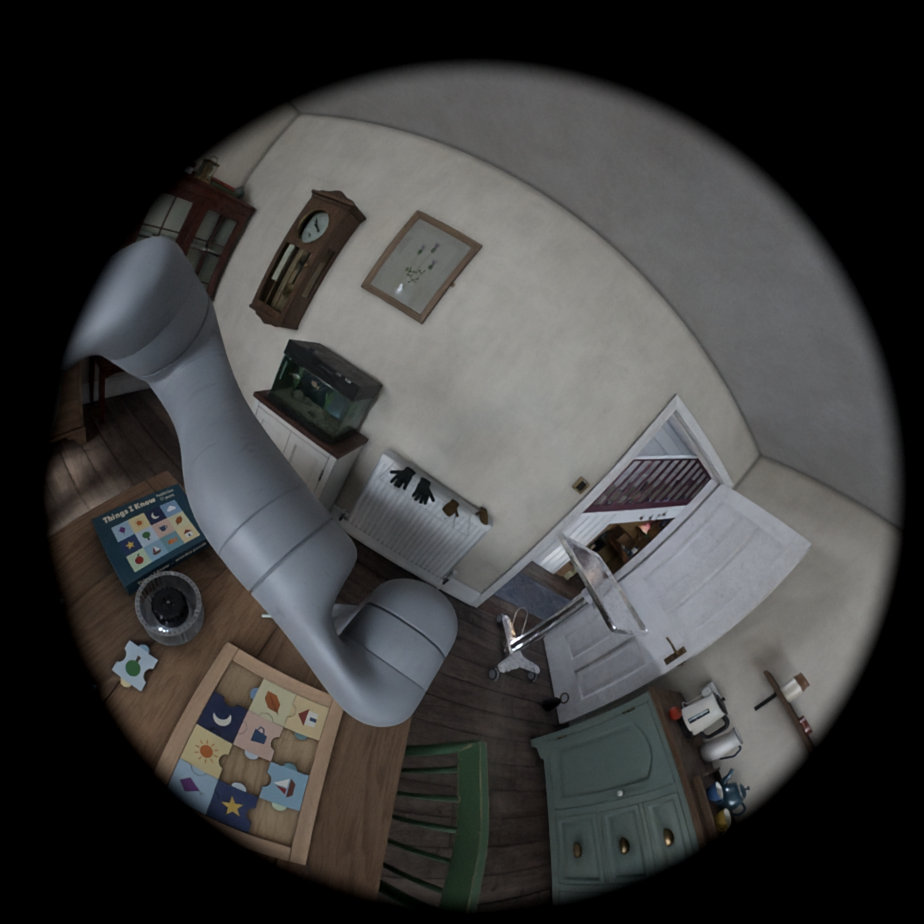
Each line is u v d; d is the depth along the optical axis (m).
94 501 0.476
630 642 1.403
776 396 0.798
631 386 1.225
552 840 0.544
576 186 0.664
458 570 1.791
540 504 1.544
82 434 0.458
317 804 0.193
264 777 0.184
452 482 1.513
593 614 1.807
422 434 1.403
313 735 0.295
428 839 0.482
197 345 0.116
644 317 1.062
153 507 0.325
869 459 0.359
